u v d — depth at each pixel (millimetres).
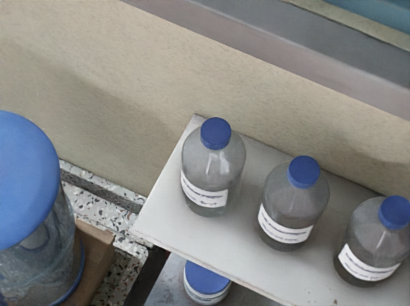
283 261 1140
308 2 887
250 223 1163
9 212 1186
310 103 1057
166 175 1192
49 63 1335
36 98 1503
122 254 1767
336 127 1081
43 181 1211
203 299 1678
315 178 969
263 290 1122
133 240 1759
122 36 1135
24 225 1185
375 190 1190
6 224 1180
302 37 868
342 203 1178
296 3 886
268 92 1083
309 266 1138
